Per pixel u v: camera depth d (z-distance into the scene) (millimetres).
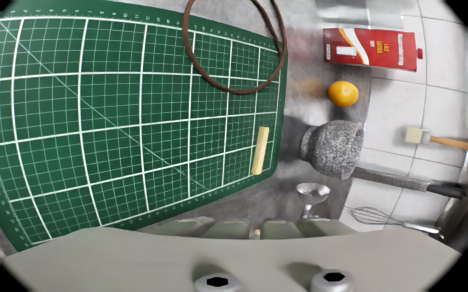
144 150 197
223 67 239
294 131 397
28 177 125
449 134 372
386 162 491
